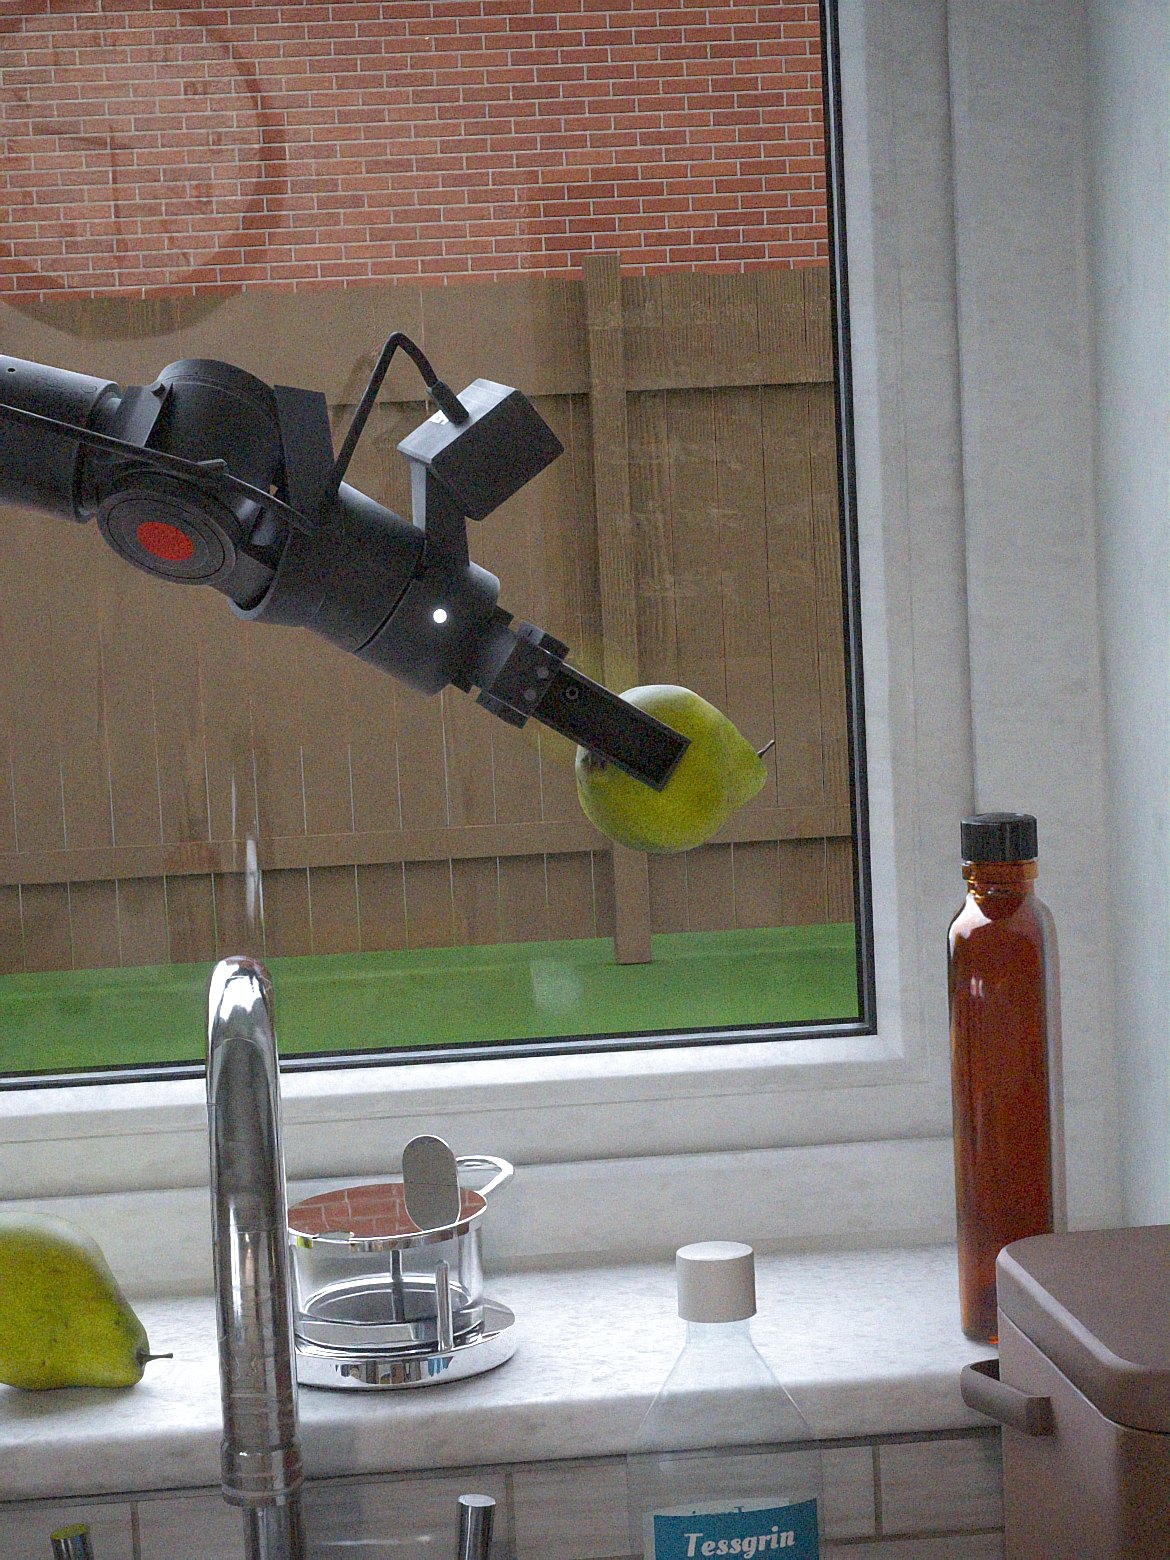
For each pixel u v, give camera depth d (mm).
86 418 1315
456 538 1357
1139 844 1498
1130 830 1513
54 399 1319
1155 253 1416
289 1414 1051
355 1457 1332
